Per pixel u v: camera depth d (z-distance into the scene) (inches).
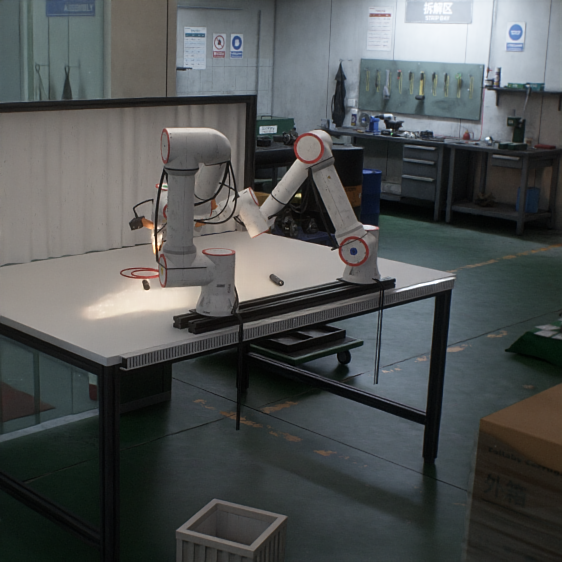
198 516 122.62
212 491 169.56
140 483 171.98
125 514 160.68
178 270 135.53
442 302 174.58
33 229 177.11
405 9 453.91
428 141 422.26
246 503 165.43
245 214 159.19
